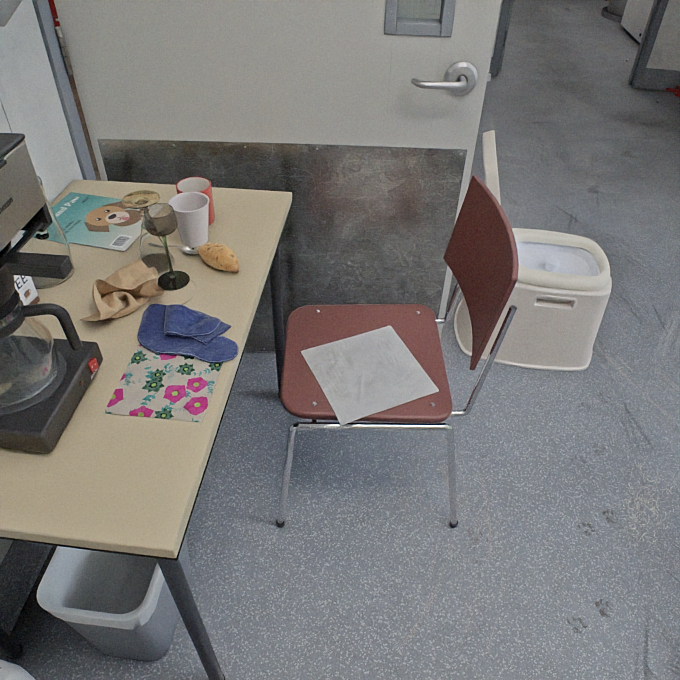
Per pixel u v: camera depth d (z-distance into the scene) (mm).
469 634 1406
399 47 1397
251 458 1781
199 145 1581
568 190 3113
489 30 1364
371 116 1516
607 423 1912
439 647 1382
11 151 718
